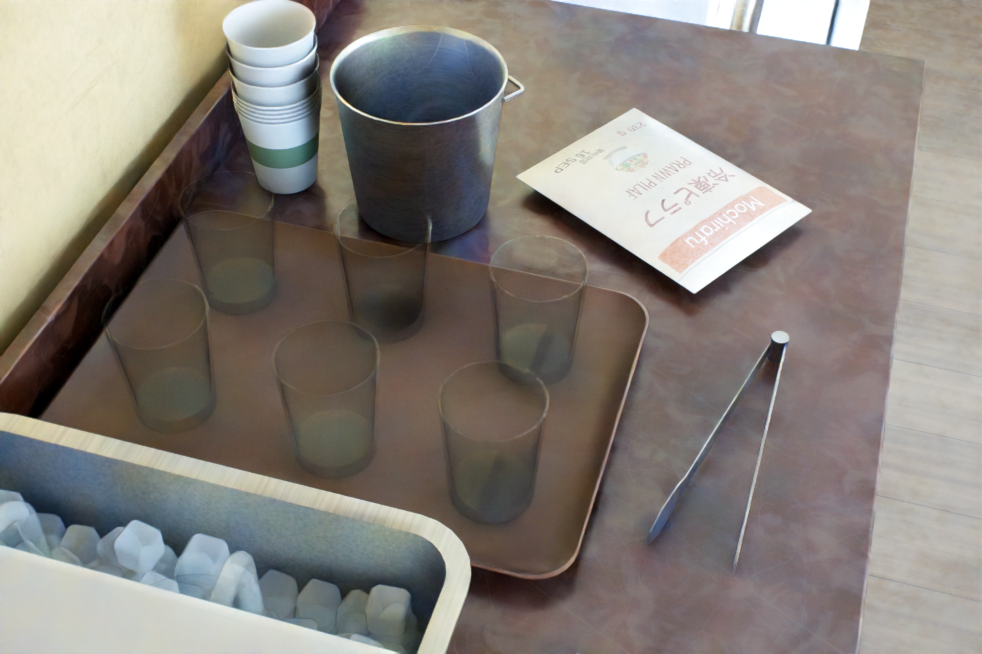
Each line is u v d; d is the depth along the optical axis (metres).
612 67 1.288
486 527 0.885
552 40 1.322
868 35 2.908
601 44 1.317
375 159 1.039
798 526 0.895
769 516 0.901
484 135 1.042
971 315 2.277
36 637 0.255
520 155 1.187
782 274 1.076
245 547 0.821
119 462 0.805
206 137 1.133
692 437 0.951
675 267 1.055
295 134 1.098
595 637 0.833
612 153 1.147
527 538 0.879
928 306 2.293
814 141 1.205
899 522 1.961
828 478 0.925
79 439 0.815
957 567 1.904
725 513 0.903
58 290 0.969
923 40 2.895
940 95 2.746
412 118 1.147
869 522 0.898
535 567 0.858
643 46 1.315
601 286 1.065
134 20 1.043
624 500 0.910
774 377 0.994
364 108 1.115
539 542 0.877
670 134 1.174
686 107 1.241
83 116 0.999
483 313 1.032
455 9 1.362
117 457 0.805
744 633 0.836
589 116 1.230
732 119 1.228
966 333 2.246
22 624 0.257
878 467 0.933
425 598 0.795
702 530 0.893
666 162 1.137
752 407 0.972
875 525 1.957
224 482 0.791
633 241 1.076
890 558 1.915
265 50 1.034
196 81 1.169
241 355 0.998
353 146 1.051
